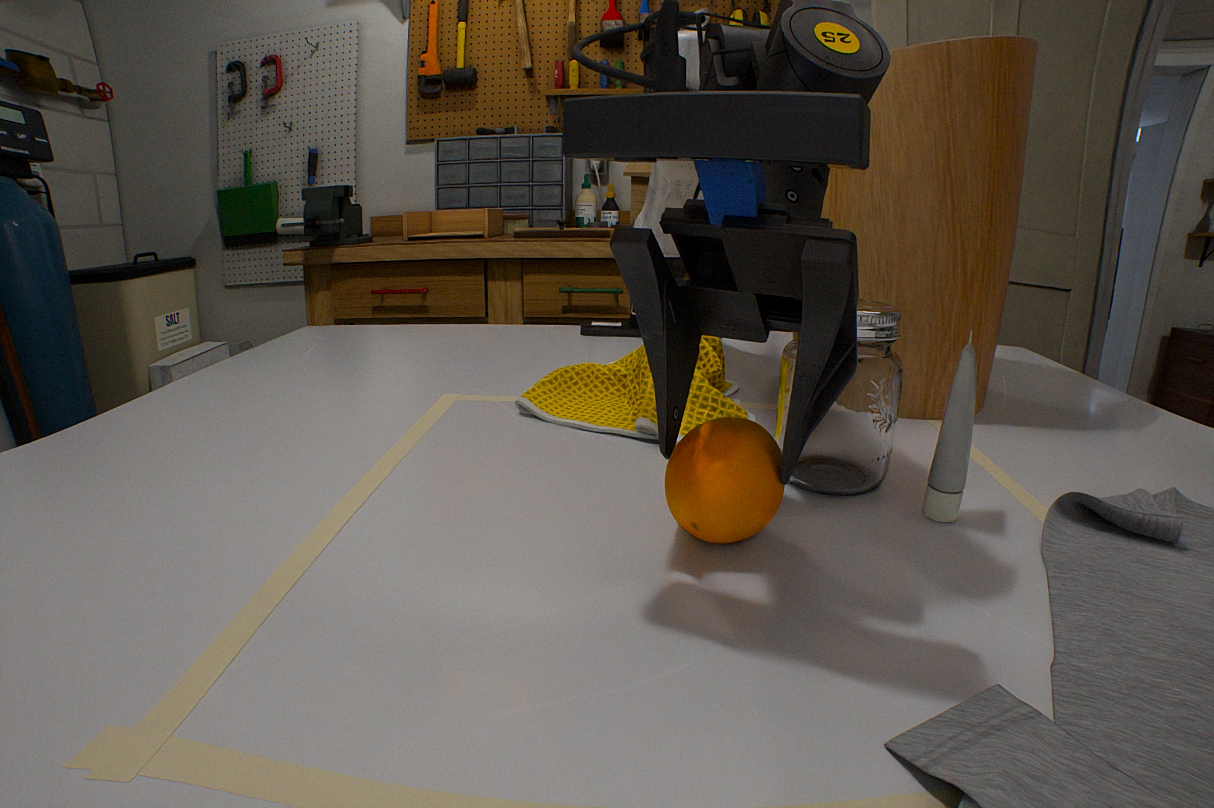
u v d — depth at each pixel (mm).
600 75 1775
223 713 192
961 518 355
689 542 336
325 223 1331
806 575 302
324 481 397
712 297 327
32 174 1417
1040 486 396
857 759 186
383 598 276
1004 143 453
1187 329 2959
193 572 278
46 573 261
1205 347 2807
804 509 373
